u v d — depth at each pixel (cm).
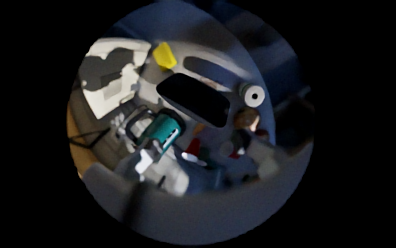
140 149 5.2
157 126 26.3
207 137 35.2
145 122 42.4
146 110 27.0
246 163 38.8
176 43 15.5
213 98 13.8
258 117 16.5
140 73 26.1
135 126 38.0
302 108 34.4
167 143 26.7
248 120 17.7
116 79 16.3
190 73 20.9
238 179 59.0
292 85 39.5
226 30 9.3
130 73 20.3
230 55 13.7
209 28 10.3
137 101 39.1
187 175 48.0
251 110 17.7
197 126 31.3
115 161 22.3
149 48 17.8
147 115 43.5
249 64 13.1
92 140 16.2
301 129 34.8
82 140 10.5
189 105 11.6
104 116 24.7
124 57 12.3
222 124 11.8
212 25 9.4
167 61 17.5
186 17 8.8
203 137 36.1
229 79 18.0
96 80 8.8
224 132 30.2
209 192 52.3
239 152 5.1
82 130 12.3
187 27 11.3
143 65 23.2
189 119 32.8
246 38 15.0
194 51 16.1
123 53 10.8
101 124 22.4
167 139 26.7
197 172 55.4
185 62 19.0
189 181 46.4
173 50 17.2
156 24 10.9
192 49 15.8
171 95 11.5
